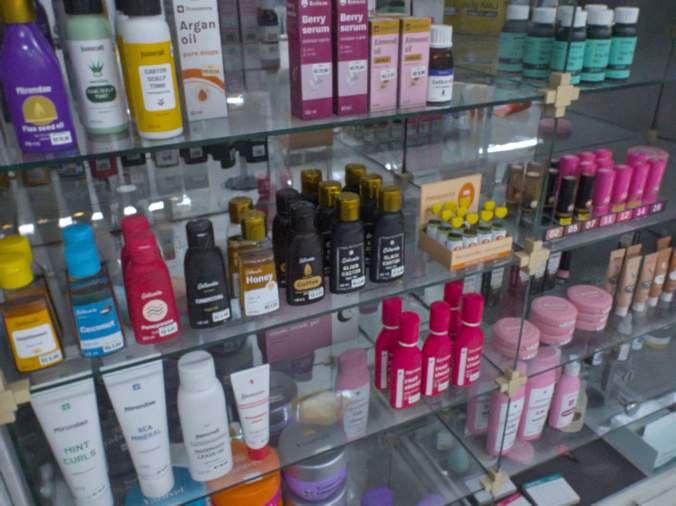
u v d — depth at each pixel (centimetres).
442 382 77.6
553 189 76.4
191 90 51.5
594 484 113.7
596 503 110.0
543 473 116.2
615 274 94.7
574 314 86.7
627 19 65.0
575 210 76.9
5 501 50.6
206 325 57.7
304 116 52.2
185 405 60.4
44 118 43.4
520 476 115.6
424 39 54.1
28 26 41.2
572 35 62.3
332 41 51.6
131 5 43.0
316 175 65.5
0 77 42.3
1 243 50.3
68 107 44.7
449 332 80.1
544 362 89.7
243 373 63.2
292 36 50.5
